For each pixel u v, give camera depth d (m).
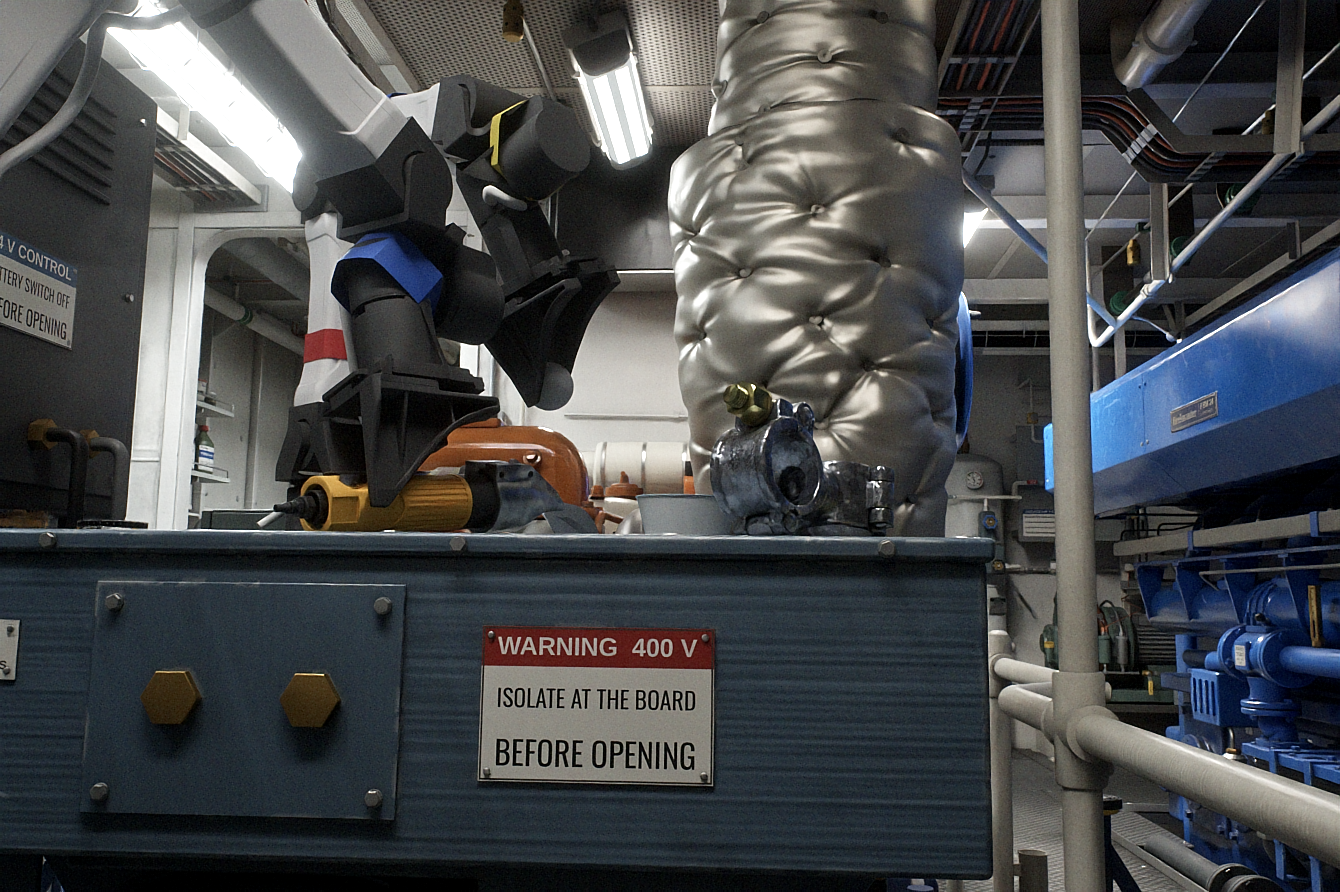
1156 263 3.521
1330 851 0.691
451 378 0.811
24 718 0.662
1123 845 3.925
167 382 3.704
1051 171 1.357
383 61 3.180
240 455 5.807
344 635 0.655
